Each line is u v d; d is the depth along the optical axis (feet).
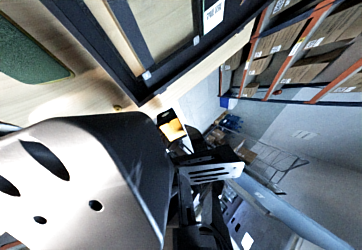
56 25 0.546
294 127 5.919
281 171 6.272
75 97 0.683
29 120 0.638
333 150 5.634
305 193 5.693
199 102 5.917
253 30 4.423
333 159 5.945
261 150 7.658
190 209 0.240
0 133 0.609
